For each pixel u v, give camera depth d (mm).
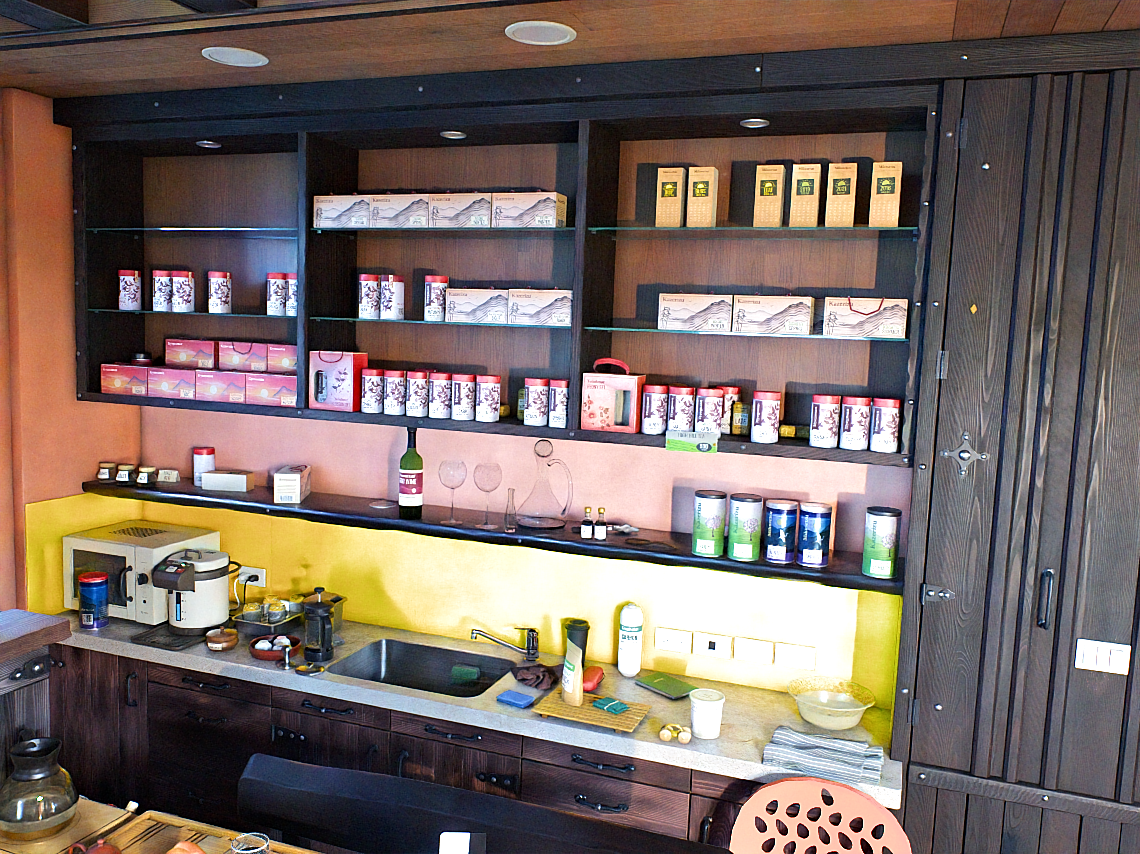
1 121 3103
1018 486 2300
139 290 3336
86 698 3231
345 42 2448
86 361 3352
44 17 2421
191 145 3263
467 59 2561
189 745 3090
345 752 2876
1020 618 2314
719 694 2577
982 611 2354
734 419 2722
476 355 3147
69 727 3272
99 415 3506
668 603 3008
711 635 2960
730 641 2940
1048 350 2235
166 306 3258
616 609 3071
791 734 2523
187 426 3621
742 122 2574
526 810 1850
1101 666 2256
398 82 2761
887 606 2774
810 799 2287
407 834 1916
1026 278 2238
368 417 2966
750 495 2672
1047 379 2242
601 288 2843
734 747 2498
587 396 2727
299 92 2879
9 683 1986
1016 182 2241
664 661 3030
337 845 1979
